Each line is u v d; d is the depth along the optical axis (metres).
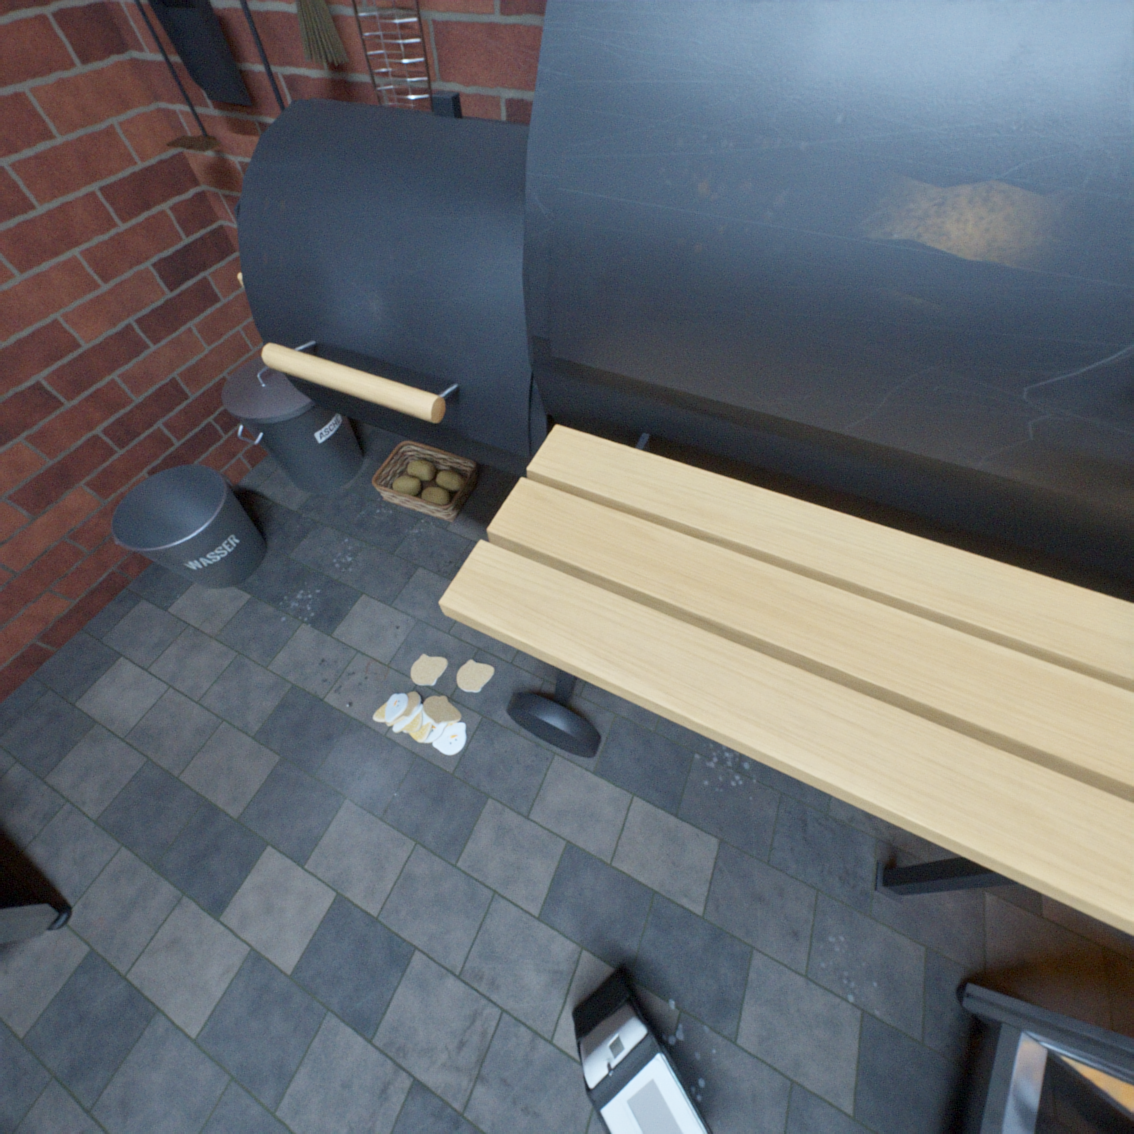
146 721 1.139
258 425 1.254
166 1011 0.851
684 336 0.283
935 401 0.249
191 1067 0.811
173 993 0.864
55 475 1.110
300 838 0.992
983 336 0.221
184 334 1.253
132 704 1.163
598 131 0.239
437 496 1.417
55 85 0.895
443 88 0.766
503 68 0.710
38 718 1.152
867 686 0.261
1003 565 0.291
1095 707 0.244
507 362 0.428
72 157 0.950
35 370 1.013
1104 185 0.181
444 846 0.975
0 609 1.107
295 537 1.427
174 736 1.117
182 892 0.948
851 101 0.198
